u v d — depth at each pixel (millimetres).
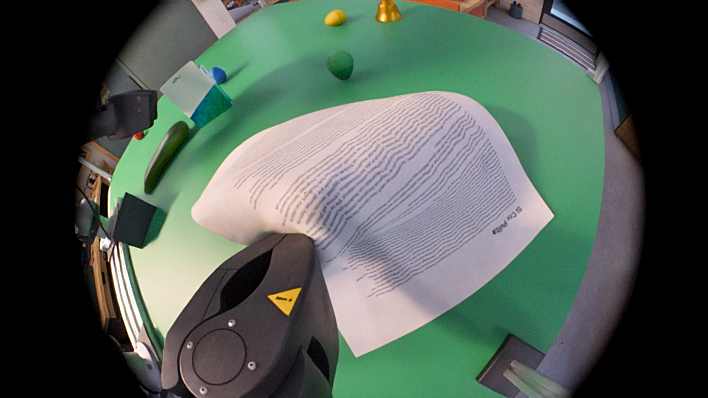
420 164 154
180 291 262
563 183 204
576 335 685
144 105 218
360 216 143
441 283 203
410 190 153
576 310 746
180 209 321
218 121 383
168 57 596
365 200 141
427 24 371
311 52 399
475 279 196
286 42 452
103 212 1265
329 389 93
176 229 307
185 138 395
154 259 299
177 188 344
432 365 175
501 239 203
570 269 170
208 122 391
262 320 76
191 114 352
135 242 303
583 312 721
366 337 197
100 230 298
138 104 207
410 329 193
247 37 559
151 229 329
